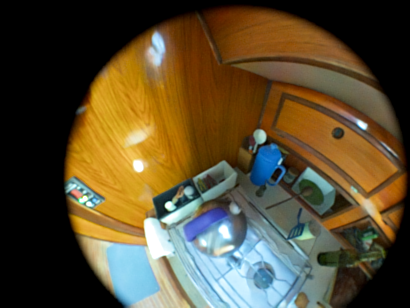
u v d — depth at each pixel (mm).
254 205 426
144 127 170
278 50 83
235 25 68
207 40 110
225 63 172
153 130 192
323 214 434
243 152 501
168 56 100
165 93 155
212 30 90
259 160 426
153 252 222
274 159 382
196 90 196
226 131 373
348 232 337
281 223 405
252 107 367
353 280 157
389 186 115
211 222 157
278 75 209
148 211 330
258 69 196
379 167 133
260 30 64
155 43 65
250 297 187
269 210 448
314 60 64
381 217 143
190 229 146
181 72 142
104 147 117
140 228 337
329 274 226
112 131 117
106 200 168
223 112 301
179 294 162
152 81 118
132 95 109
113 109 95
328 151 266
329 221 358
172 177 335
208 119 284
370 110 91
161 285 545
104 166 134
